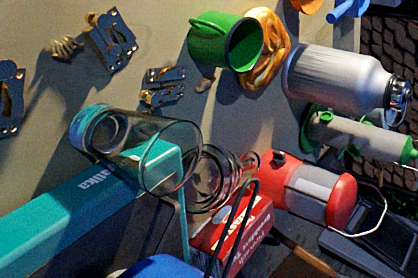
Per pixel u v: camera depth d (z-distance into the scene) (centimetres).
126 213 46.9
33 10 41.9
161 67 57.5
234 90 73.6
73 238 41.7
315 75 83.7
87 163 49.9
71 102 46.9
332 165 295.7
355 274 297.0
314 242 300.0
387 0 267.1
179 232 55.3
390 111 110.7
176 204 50.3
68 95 46.5
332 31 106.7
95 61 48.8
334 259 308.3
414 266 292.1
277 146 90.3
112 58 49.2
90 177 46.6
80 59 47.1
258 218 73.0
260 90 81.0
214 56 59.7
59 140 46.4
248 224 71.1
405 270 287.6
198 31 60.5
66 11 44.9
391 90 80.4
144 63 55.2
